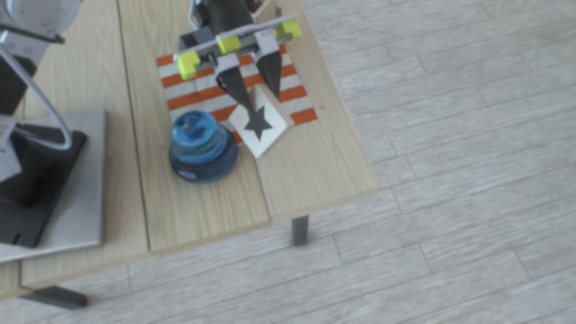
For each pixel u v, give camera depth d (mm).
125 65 681
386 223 1310
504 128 1473
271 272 1241
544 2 1774
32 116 632
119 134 614
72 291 1137
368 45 1671
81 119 608
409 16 1746
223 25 456
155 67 676
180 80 660
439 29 1707
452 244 1274
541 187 1361
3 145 461
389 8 1770
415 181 1378
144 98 646
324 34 1703
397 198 1350
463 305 1189
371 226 1306
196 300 1206
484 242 1276
